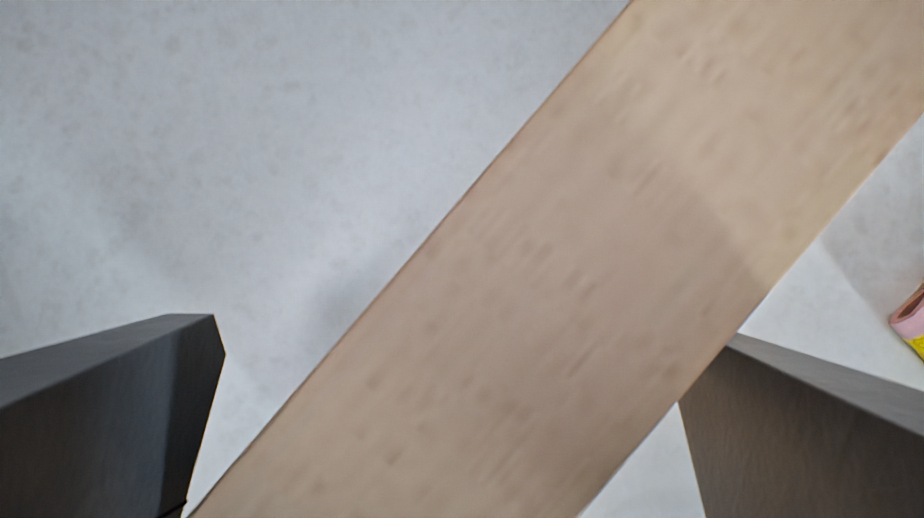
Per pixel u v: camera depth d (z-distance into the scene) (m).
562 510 0.088
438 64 0.160
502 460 0.088
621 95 0.088
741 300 0.088
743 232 0.088
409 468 0.087
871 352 0.161
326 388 0.087
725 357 0.094
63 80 0.159
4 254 0.158
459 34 0.160
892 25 0.089
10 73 0.159
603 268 0.088
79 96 0.159
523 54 0.161
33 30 0.159
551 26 0.161
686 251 0.088
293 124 0.160
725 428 0.093
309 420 0.087
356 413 0.087
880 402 0.067
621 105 0.088
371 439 0.087
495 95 0.160
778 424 0.079
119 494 0.076
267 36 0.160
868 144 0.089
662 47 0.088
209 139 0.159
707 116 0.088
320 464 0.087
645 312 0.088
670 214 0.088
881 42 0.089
